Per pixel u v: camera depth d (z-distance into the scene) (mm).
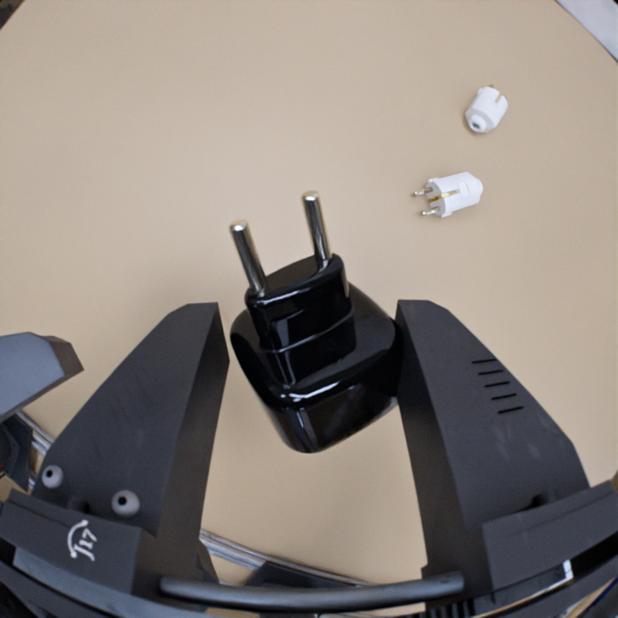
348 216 306
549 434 62
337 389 87
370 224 308
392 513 355
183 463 67
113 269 302
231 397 325
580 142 301
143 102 278
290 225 305
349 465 341
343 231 308
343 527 355
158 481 57
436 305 101
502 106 261
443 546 56
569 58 280
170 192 295
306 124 291
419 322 95
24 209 284
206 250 304
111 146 283
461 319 324
